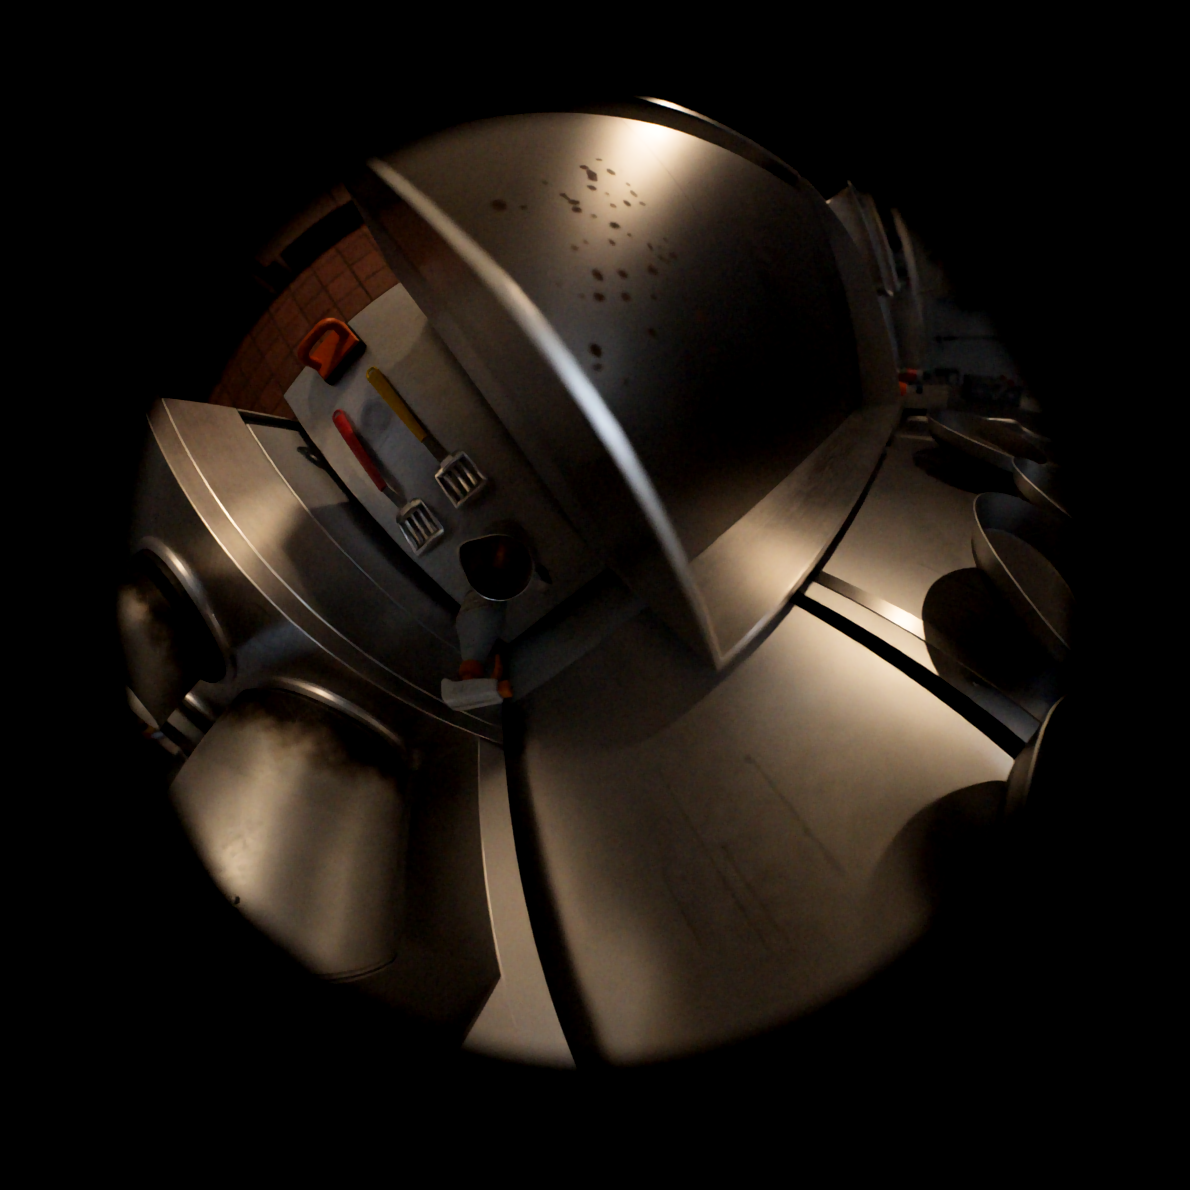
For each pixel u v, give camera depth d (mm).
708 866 99
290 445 131
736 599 171
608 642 391
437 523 328
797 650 202
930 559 118
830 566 234
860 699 122
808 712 152
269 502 98
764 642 237
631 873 119
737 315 115
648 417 150
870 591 172
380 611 238
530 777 258
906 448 212
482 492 353
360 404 188
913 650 101
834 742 116
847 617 180
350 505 253
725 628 159
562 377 59
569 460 127
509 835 169
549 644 481
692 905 74
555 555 461
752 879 72
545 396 82
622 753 234
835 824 68
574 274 74
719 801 143
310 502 166
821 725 135
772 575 163
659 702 263
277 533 108
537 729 323
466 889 92
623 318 103
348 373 149
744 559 194
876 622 149
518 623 501
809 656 188
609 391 132
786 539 177
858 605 176
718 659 140
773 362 151
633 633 376
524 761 284
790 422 200
